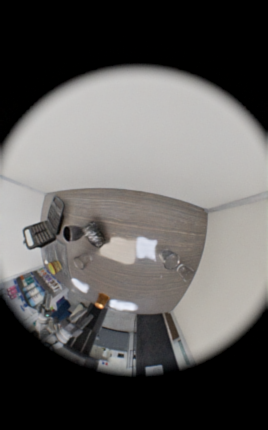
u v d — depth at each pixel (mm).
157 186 260
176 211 320
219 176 91
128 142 92
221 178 91
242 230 87
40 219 317
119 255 306
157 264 302
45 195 335
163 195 325
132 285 293
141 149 109
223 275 113
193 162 101
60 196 329
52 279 473
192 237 311
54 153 59
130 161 152
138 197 324
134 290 289
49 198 331
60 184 244
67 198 327
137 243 310
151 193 326
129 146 103
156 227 315
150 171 183
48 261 287
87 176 218
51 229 264
